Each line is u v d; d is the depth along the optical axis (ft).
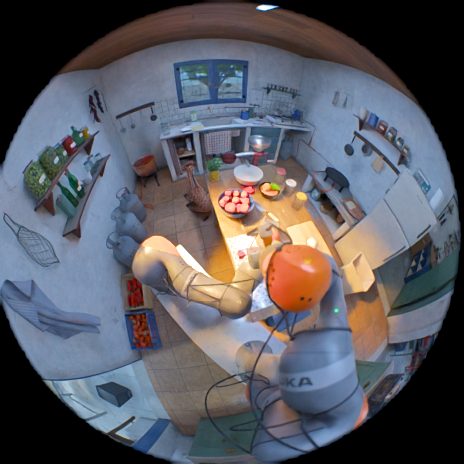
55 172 1.402
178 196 7.244
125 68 2.199
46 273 1.276
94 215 3.641
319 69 2.896
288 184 3.503
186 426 1.742
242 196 3.363
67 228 2.120
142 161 6.917
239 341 2.405
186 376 3.282
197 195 6.187
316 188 6.568
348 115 3.603
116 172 5.452
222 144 6.415
